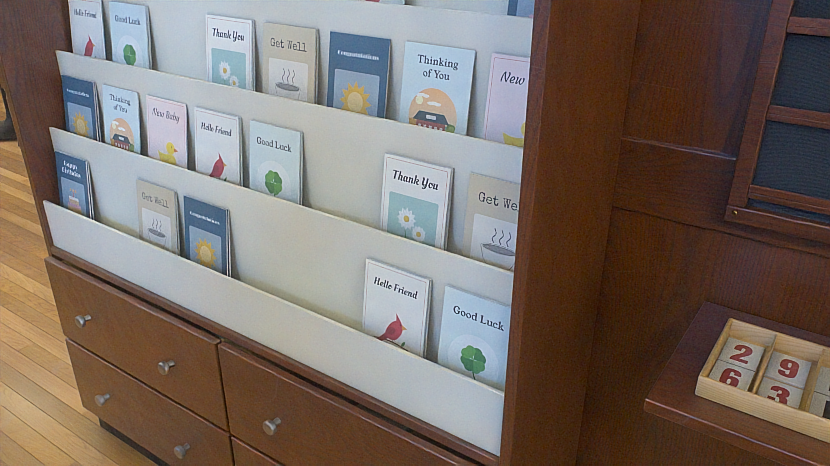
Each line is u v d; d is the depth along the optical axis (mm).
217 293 1366
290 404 1304
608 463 1365
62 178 1652
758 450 825
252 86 1309
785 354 970
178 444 1649
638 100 1070
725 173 1023
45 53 1581
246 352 1359
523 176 852
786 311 1057
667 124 1058
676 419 875
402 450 1158
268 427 1323
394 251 1120
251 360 1335
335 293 1244
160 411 1640
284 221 1254
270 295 1273
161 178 1434
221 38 1322
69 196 1654
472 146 1026
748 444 830
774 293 1057
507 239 1035
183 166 1431
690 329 1034
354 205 1215
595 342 1279
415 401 1139
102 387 1787
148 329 1525
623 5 943
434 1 1103
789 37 895
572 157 931
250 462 1476
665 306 1170
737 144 1010
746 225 1033
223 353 1378
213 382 1443
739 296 1090
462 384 1061
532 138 826
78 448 1920
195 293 1414
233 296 1337
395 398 1166
